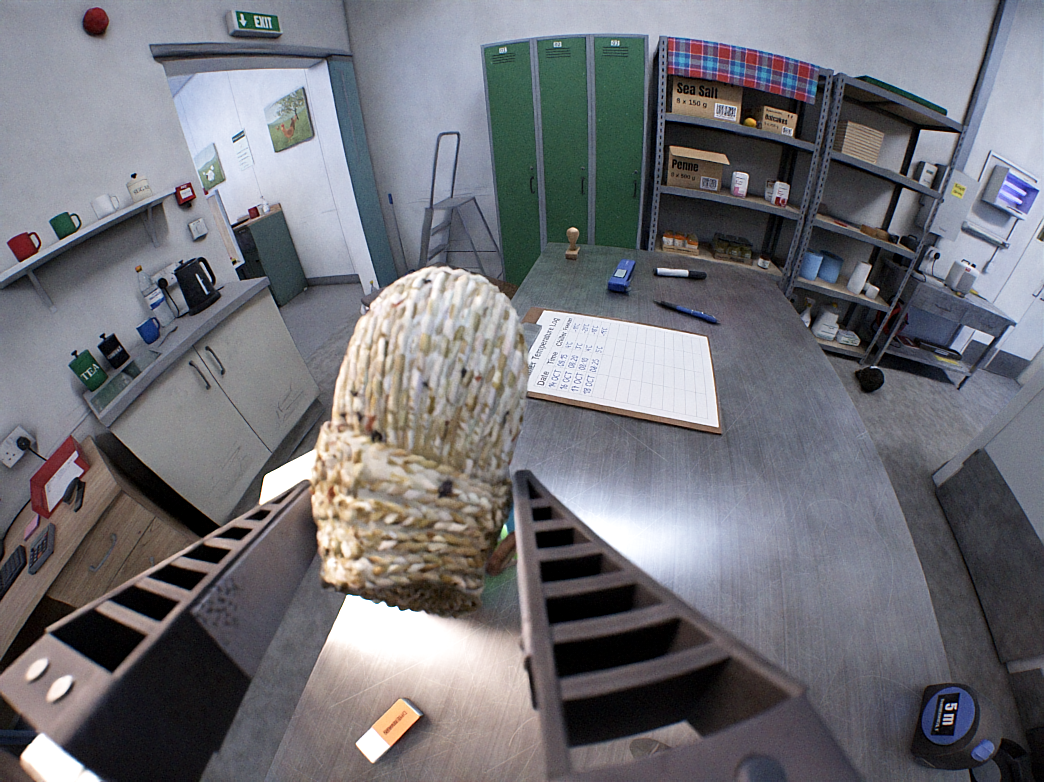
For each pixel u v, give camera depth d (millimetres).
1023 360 1244
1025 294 977
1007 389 1326
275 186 2472
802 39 881
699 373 456
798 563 242
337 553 65
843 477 300
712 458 352
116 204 647
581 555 55
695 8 993
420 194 2350
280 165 2297
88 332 661
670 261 784
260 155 2228
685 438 378
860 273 1436
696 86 1142
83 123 387
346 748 153
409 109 1848
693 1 966
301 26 1075
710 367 464
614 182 1615
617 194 1660
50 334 504
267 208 2530
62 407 574
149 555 603
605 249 848
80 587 359
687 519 302
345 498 66
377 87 1732
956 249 1147
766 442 358
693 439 376
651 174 1845
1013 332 1204
